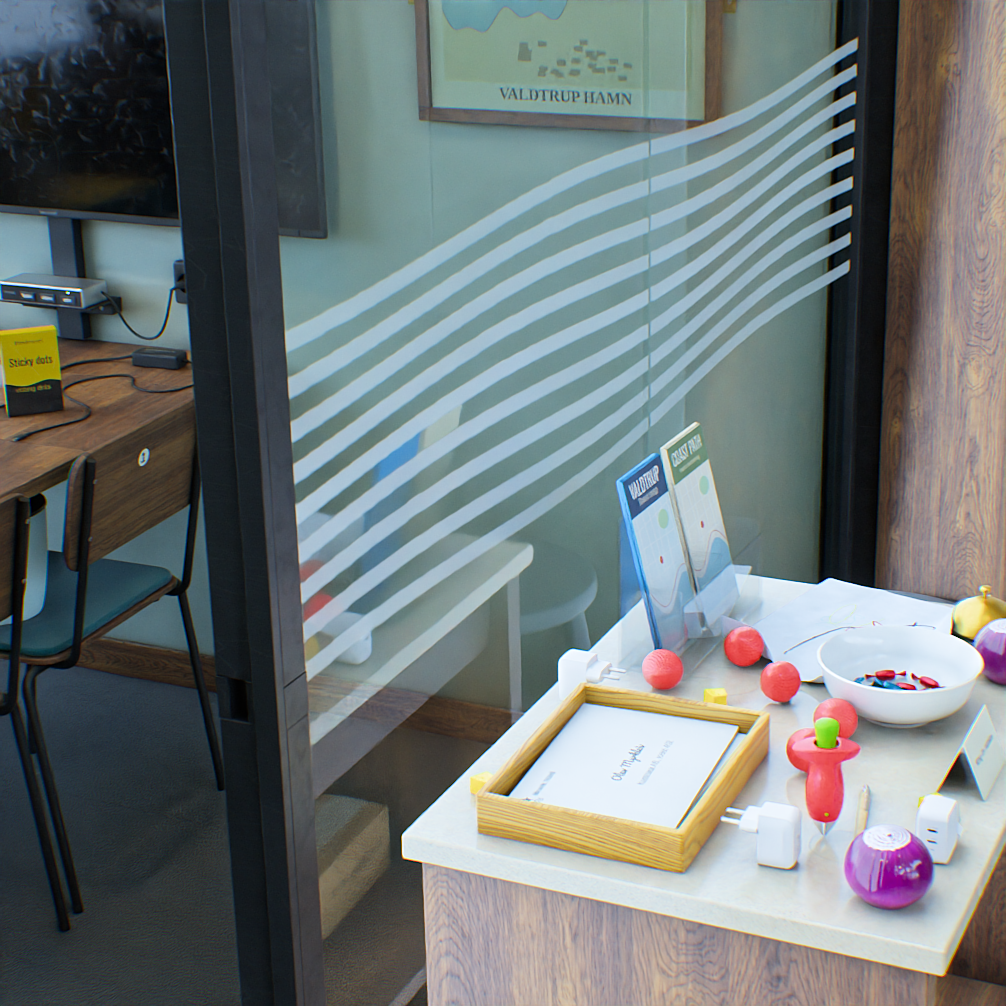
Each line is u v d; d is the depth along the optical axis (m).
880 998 1.730
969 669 2.084
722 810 1.891
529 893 1.852
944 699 2.010
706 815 1.845
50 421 3.636
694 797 1.883
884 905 1.728
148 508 3.493
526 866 1.831
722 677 2.182
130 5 3.787
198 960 3.342
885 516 3.542
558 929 1.851
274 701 1.775
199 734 4.119
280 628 1.763
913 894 1.718
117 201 3.941
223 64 1.592
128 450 3.369
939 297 3.377
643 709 2.059
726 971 1.788
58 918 3.429
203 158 1.642
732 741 1.997
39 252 4.140
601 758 1.961
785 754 2.012
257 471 1.703
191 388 3.807
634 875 1.802
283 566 1.754
